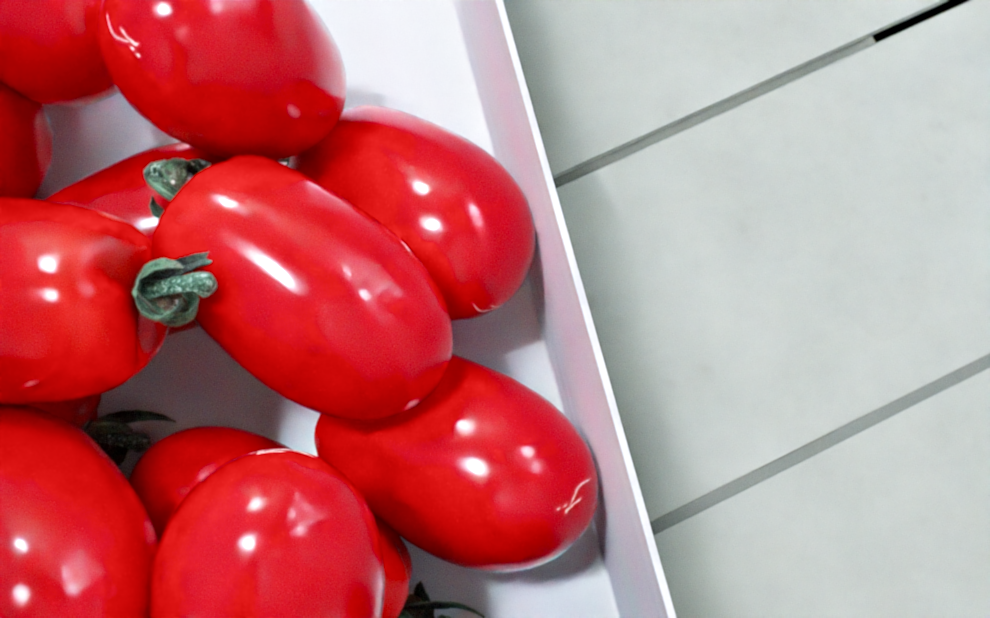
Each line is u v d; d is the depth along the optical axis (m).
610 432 0.287
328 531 0.247
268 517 0.244
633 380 0.359
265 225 0.283
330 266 0.281
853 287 0.367
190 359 0.356
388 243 0.292
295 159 0.339
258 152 0.313
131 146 0.372
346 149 0.327
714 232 0.371
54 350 0.265
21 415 0.282
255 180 0.289
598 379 0.286
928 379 0.360
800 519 0.349
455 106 0.378
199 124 0.291
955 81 0.385
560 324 0.324
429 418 0.304
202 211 0.285
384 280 0.284
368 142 0.326
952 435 0.356
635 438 0.354
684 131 0.379
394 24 0.384
